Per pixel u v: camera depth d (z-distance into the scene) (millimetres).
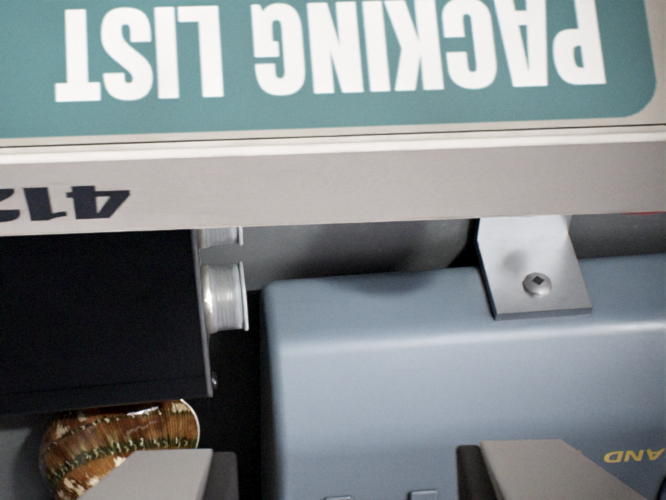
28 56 173
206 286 370
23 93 171
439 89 174
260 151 144
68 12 175
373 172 152
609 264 399
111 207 158
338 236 403
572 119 174
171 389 386
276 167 149
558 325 386
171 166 146
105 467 429
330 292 395
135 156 144
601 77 175
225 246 402
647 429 389
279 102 172
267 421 408
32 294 353
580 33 177
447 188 159
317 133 171
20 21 174
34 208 157
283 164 148
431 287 396
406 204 164
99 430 428
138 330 366
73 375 379
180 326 366
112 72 173
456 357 385
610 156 151
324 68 174
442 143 146
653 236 412
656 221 407
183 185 153
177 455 119
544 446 116
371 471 395
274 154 145
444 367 385
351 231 401
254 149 144
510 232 402
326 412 385
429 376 385
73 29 174
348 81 174
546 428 387
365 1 177
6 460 474
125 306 359
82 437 429
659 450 396
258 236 400
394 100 173
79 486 433
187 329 367
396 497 406
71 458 432
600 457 397
